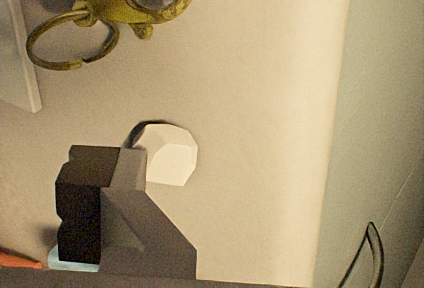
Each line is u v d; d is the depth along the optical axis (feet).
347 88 1.103
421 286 3.558
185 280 0.235
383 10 1.149
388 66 1.344
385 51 1.272
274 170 0.843
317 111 0.778
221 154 0.884
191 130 0.891
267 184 0.866
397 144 1.793
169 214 1.040
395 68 1.417
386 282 2.766
